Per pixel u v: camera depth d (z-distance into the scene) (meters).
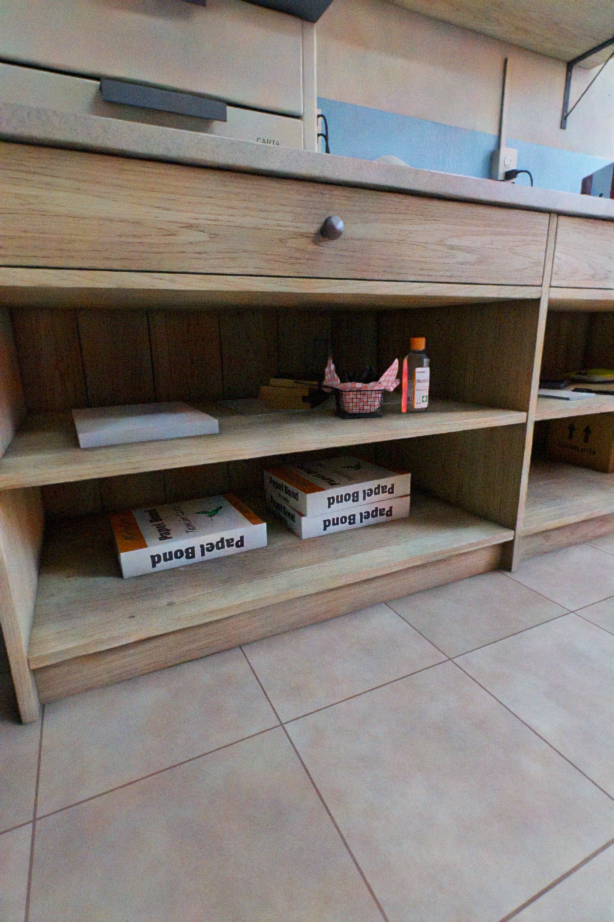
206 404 1.140
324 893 0.458
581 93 1.561
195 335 1.175
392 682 0.731
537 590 0.981
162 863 0.486
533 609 0.915
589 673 0.743
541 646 0.808
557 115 1.540
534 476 1.409
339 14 1.178
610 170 1.011
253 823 0.524
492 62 1.393
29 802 0.551
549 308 1.368
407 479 1.102
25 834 0.516
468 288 0.821
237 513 1.013
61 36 0.580
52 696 0.701
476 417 0.918
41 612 0.754
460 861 0.483
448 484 1.205
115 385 1.122
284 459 1.362
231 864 0.484
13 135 0.501
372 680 0.735
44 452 0.694
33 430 0.857
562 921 0.433
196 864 0.484
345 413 0.961
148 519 0.988
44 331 1.034
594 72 1.565
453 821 0.523
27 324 1.018
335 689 0.718
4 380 0.796
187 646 0.779
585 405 1.040
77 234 0.556
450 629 0.858
